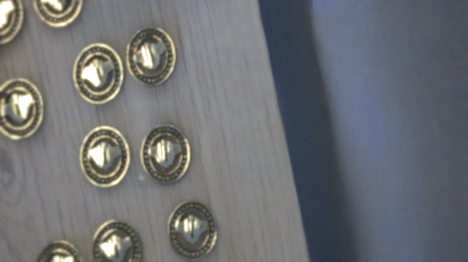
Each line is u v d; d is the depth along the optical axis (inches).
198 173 19.66
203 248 19.55
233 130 19.70
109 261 19.58
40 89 19.73
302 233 19.62
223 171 19.66
